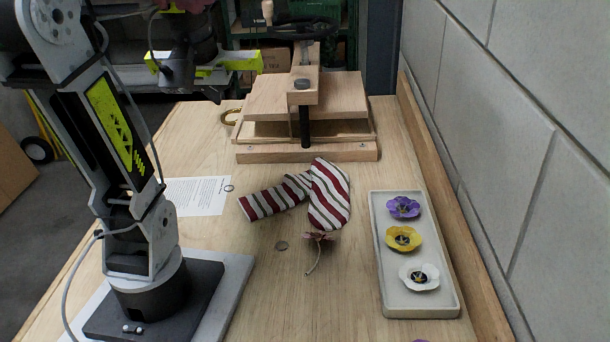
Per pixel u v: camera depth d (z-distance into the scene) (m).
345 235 0.689
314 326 0.549
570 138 0.338
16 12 0.304
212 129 1.022
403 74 1.069
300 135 0.860
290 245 0.676
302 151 0.860
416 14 0.927
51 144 2.617
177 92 0.569
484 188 0.532
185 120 1.071
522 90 0.421
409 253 0.632
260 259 0.654
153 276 0.493
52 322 0.576
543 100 0.379
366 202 0.757
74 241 2.036
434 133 0.786
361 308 0.569
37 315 0.588
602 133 0.298
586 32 0.314
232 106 1.126
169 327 0.523
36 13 0.309
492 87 0.499
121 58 3.552
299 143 0.886
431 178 0.742
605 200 0.296
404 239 0.650
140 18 3.351
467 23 0.585
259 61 0.630
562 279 0.354
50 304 0.602
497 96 0.484
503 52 0.465
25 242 2.048
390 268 0.609
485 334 0.490
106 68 3.222
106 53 3.464
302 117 0.825
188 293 0.563
